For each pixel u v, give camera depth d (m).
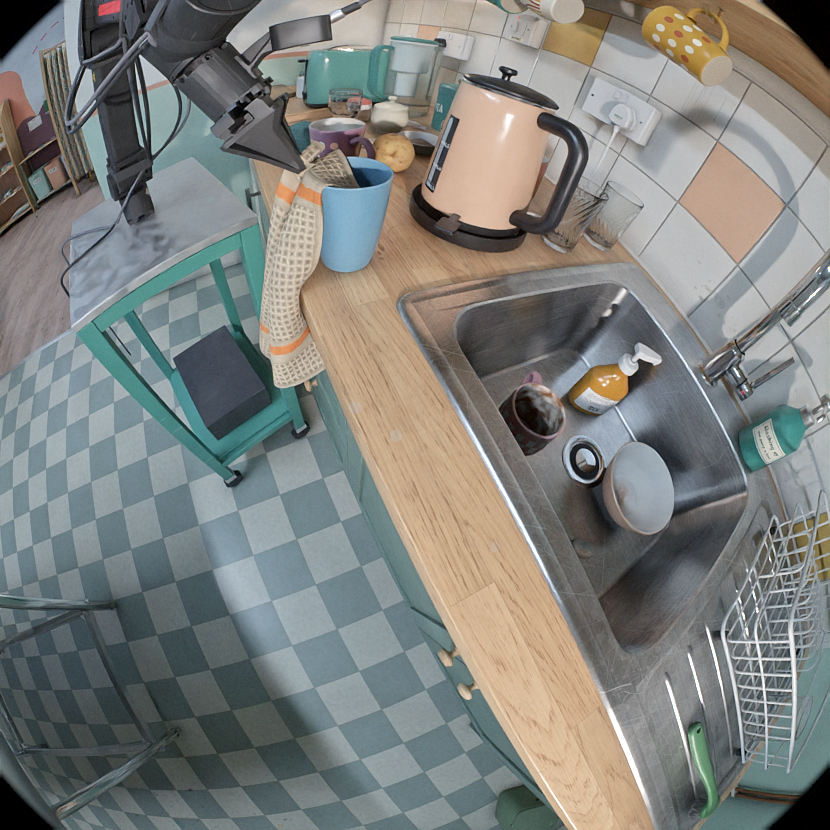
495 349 0.473
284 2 0.468
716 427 0.376
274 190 0.424
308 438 1.212
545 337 0.516
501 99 0.242
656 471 0.459
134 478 1.012
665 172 0.367
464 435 0.293
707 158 0.280
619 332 0.502
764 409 0.358
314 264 0.313
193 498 1.038
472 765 0.756
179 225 0.406
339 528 1.095
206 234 0.400
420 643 0.964
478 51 0.521
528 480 0.281
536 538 0.258
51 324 1.199
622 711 0.191
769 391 0.341
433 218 0.408
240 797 0.547
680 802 0.114
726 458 0.367
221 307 1.405
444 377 0.310
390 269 0.369
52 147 1.377
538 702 0.199
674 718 0.187
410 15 0.582
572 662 0.217
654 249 0.470
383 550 0.880
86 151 1.483
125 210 0.372
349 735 0.775
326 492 1.140
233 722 0.715
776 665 0.205
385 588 1.032
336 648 0.916
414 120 0.672
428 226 0.406
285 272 0.307
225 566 0.965
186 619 0.850
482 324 0.401
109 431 1.060
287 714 0.775
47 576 0.720
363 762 0.728
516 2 0.242
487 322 0.402
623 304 0.473
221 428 0.900
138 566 0.882
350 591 1.009
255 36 0.567
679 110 0.265
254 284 0.541
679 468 0.456
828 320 0.198
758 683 0.194
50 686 0.481
